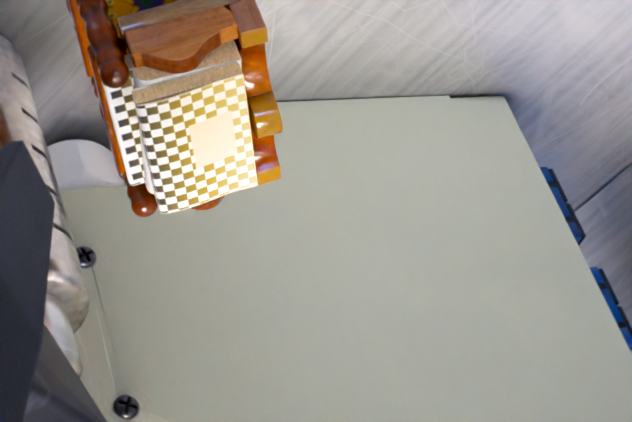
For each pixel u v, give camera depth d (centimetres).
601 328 36.2
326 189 36.4
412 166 37.8
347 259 35.2
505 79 40.2
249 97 26.5
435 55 38.4
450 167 38.2
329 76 37.7
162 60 24.8
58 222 29.9
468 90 40.0
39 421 18.6
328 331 33.7
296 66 37.0
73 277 29.1
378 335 34.0
